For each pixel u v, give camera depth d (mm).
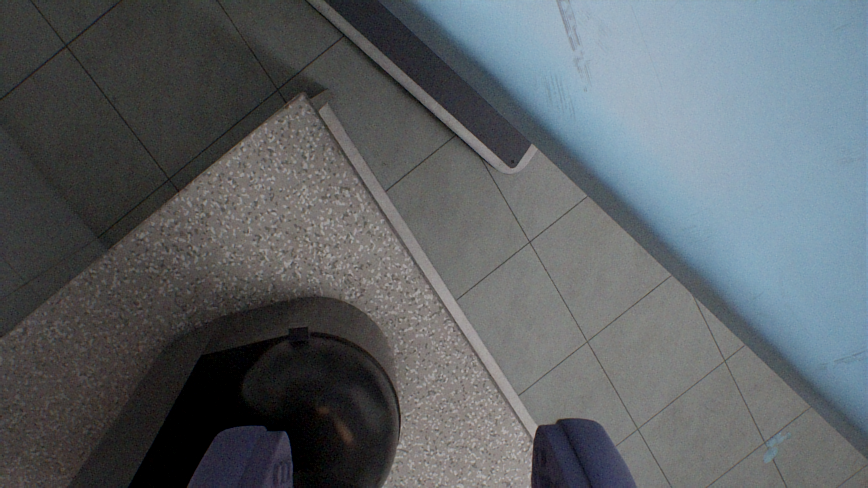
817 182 119
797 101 114
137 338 503
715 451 1764
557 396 1625
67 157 1273
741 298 127
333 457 415
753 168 116
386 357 496
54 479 522
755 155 116
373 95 1348
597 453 89
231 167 481
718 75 110
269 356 428
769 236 121
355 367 434
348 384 422
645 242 146
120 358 505
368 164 1385
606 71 107
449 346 553
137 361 508
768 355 152
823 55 113
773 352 139
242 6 1257
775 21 109
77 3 1205
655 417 1697
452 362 558
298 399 408
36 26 1203
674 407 1699
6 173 1161
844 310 128
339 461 417
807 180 119
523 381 1596
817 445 1824
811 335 130
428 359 553
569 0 102
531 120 116
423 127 1384
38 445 512
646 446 1717
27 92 1230
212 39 1263
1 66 1211
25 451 512
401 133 1379
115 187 1305
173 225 485
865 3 111
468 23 103
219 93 1292
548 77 106
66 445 516
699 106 111
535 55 104
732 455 1778
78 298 487
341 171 497
